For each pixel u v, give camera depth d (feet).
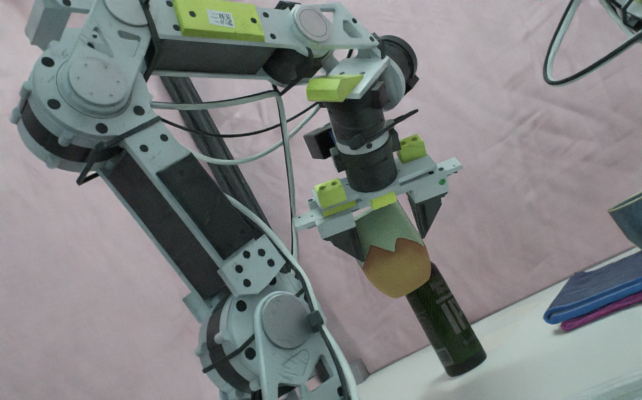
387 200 2.450
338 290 4.434
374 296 4.337
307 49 2.182
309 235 4.487
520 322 3.354
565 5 3.773
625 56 3.681
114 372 3.072
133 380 3.133
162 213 1.748
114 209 3.610
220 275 1.668
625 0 2.138
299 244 4.520
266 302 1.681
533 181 3.919
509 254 3.983
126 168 1.750
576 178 3.815
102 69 1.703
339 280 4.432
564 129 3.813
